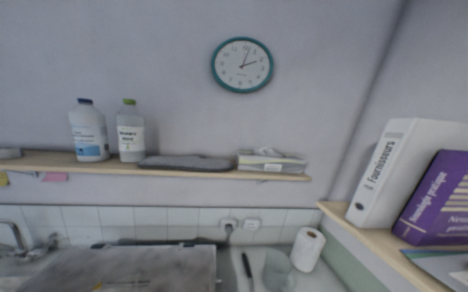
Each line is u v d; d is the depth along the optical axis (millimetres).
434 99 425
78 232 688
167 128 584
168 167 454
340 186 703
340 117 634
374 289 523
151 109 557
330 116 628
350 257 620
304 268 676
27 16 443
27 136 549
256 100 580
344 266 642
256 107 589
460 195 248
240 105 581
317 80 577
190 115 576
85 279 442
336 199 718
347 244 639
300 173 520
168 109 562
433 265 232
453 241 288
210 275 483
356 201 337
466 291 195
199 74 534
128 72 512
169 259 527
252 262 708
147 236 730
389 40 554
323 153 682
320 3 498
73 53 482
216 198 709
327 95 599
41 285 418
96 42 478
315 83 580
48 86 505
